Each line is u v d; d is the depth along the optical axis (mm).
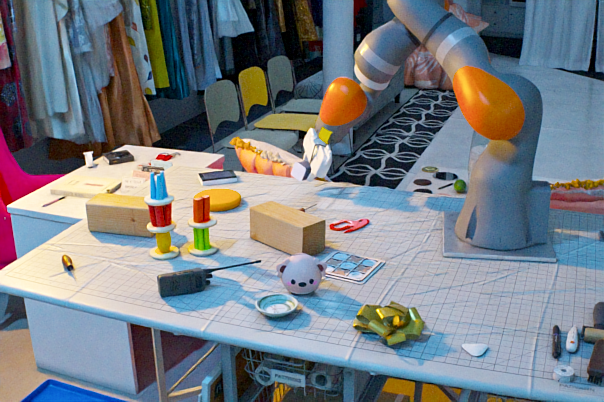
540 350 1523
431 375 1458
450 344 1561
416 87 8499
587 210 2923
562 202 2900
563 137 6548
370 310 1622
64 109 4563
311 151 2431
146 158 3473
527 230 2002
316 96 6279
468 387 1432
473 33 2009
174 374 3138
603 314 1602
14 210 2897
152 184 1936
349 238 2097
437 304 1729
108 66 4983
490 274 1870
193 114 7293
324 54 5877
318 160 2361
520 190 1959
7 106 4124
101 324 2924
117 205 2105
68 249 2038
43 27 4404
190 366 3198
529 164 1965
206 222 1987
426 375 1461
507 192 1953
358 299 1760
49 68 4483
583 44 9606
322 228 1993
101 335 2944
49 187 3108
